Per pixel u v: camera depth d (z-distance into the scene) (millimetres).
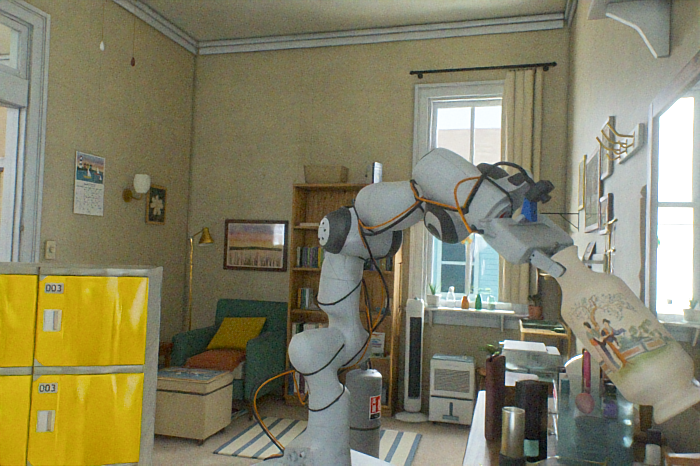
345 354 1458
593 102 3004
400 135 4746
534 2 4239
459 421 4150
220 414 3767
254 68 5145
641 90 1889
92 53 4037
